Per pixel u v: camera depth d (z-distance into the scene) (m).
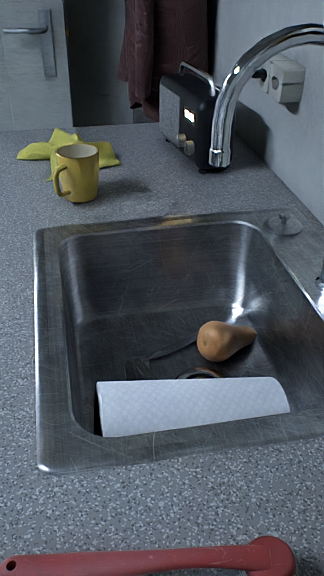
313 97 1.000
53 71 1.897
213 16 1.525
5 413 0.631
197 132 1.143
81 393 0.893
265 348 0.983
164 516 0.524
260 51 0.622
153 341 1.005
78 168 1.035
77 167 1.033
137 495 0.543
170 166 1.237
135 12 1.412
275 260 0.926
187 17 1.431
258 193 1.120
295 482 0.555
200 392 0.690
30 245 0.946
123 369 0.944
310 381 0.821
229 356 0.941
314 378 0.809
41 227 1.000
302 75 1.020
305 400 0.841
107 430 0.642
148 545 0.500
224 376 0.930
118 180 1.173
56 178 1.018
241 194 1.116
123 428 0.646
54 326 0.758
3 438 0.601
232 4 1.366
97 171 1.067
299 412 0.629
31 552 0.494
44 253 0.919
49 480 0.557
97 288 1.034
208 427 0.611
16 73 1.901
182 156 1.287
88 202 1.085
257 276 1.008
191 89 1.178
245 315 1.054
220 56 1.502
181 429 0.608
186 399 0.678
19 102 1.955
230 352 0.932
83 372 0.938
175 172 1.209
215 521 0.520
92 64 2.099
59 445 0.590
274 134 1.193
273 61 1.065
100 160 1.248
